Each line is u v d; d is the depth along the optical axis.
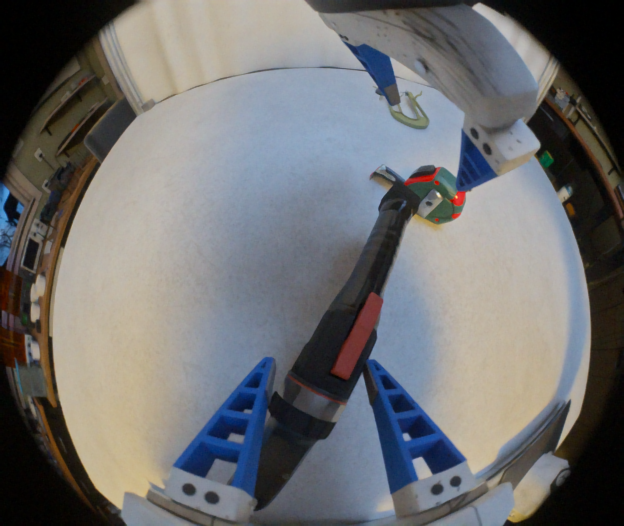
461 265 0.217
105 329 0.182
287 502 0.129
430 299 0.204
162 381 0.171
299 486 0.139
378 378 0.084
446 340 0.190
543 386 0.152
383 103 0.330
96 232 0.231
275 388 0.177
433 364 0.183
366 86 0.362
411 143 0.284
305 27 0.259
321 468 0.148
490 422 0.151
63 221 0.400
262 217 0.231
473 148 0.056
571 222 0.435
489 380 0.172
